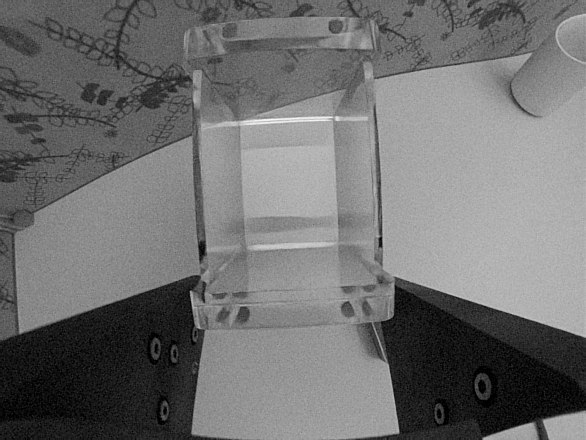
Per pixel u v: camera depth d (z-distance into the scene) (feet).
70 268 1.024
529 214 1.033
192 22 0.676
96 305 0.984
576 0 1.040
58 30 0.544
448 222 1.035
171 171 1.116
